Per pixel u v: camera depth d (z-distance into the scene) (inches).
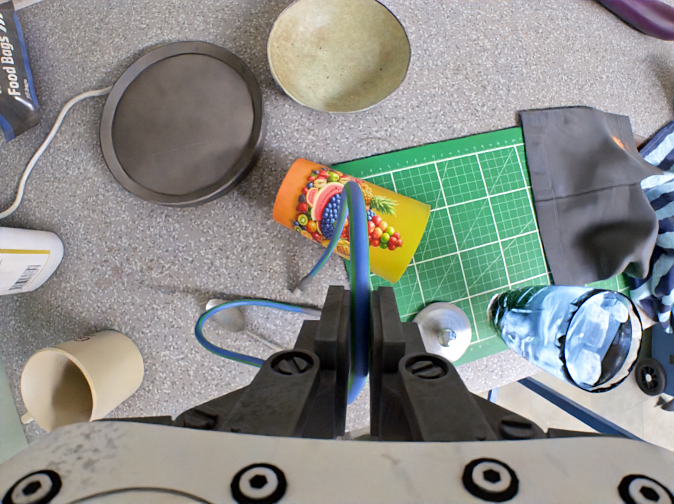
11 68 12.02
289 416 2.29
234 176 13.42
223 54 13.55
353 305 4.32
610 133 15.07
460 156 14.73
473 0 15.09
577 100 15.31
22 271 11.58
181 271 14.11
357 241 4.48
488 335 14.67
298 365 2.94
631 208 13.61
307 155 14.49
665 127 15.48
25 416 10.32
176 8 14.25
